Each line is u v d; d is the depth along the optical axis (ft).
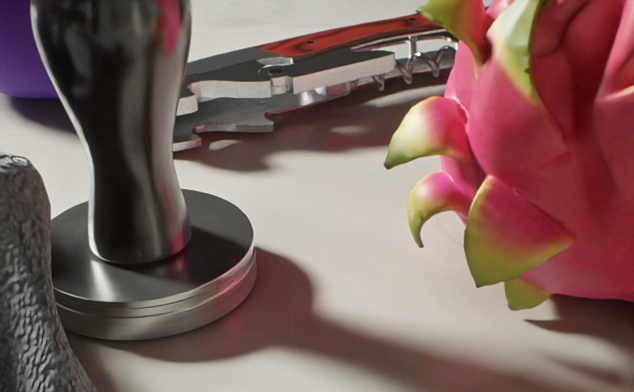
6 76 1.873
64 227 1.618
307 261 1.615
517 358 1.466
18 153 1.832
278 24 2.034
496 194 1.395
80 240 1.597
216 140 1.819
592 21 1.353
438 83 1.880
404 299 1.551
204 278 1.528
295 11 2.059
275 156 1.781
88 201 1.653
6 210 1.350
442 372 1.459
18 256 1.335
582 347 1.471
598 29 1.356
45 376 1.284
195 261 1.551
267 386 1.464
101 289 1.527
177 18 1.438
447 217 1.657
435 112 1.431
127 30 1.415
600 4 1.345
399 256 1.609
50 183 1.775
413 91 1.870
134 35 1.419
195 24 2.053
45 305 1.313
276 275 1.601
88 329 1.535
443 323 1.516
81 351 1.528
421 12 1.393
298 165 1.762
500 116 1.375
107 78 1.438
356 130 1.811
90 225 1.560
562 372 1.445
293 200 1.707
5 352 1.312
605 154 1.355
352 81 1.833
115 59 1.427
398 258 1.607
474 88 1.404
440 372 1.459
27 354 1.300
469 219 1.394
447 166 1.459
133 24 1.415
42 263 1.334
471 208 1.393
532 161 1.380
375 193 1.704
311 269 1.604
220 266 1.541
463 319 1.519
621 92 1.336
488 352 1.476
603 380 1.432
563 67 1.379
